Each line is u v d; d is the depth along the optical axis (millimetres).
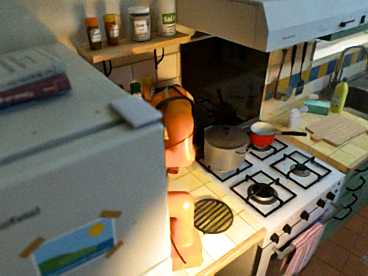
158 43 1005
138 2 1051
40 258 490
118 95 600
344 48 1959
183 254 968
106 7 994
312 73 1963
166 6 1004
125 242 606
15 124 513
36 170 418
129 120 496
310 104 1837
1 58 619
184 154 780
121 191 530
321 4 942
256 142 1581
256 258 1319
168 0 995
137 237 622
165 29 1047
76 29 971
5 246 440
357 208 2107
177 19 1161
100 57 908
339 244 2088
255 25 856
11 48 885
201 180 1368
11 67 572
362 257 2000
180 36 1058
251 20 862
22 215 433
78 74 698
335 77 2080
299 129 1713
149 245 662
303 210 1308
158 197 601
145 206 590
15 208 420
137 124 490
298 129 1713
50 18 909
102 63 1080
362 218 2275
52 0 889
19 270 477
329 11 966
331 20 983
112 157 481
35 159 435
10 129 499
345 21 1038
